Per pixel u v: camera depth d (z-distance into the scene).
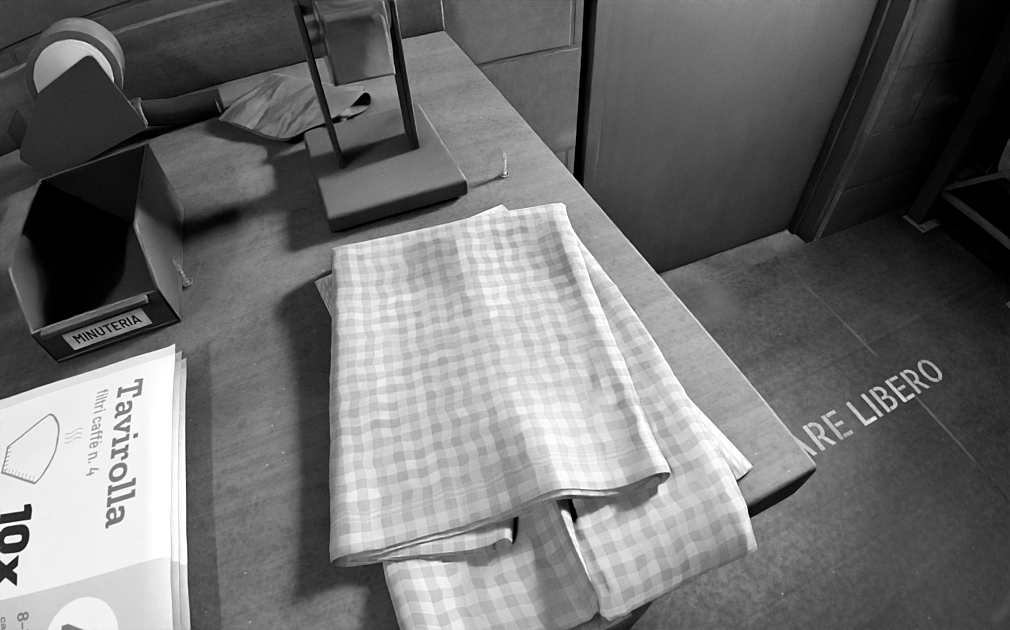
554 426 0.318
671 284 1.618
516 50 0.855
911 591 1.019
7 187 0.553
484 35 0.816
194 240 0.468
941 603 0.994
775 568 1.076
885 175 1.624
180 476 0.313
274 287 0.425
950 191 1.683
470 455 0.312
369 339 0.369
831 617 1.003
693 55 1.106
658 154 1.275
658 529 0.286
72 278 0.433
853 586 1.038
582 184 1.131
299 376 0.367
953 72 1.384
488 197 0.492
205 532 0.296
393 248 0.417
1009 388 1.325
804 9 1.129
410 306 0.392
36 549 0.260
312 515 0.303
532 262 0.417
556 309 0.386
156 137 0.596
